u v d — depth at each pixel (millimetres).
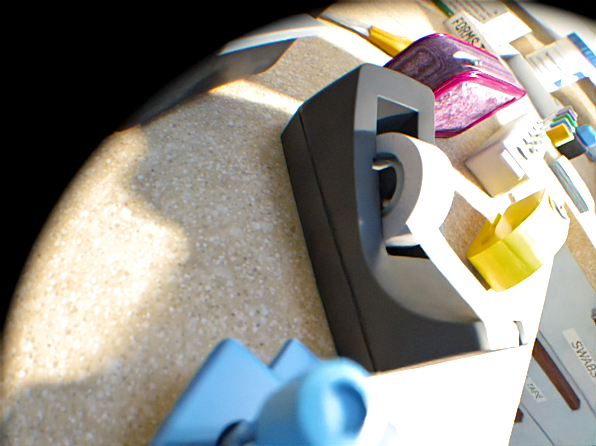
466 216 263
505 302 275
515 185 278
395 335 144
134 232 105
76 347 89
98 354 96
